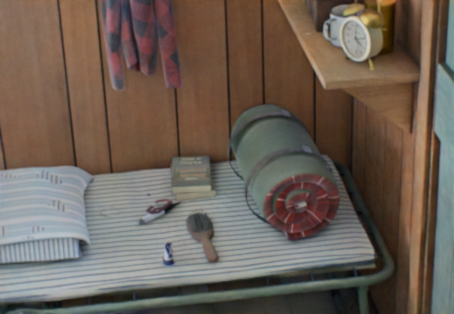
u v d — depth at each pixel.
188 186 3.048
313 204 2.813
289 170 2.766
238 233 2.904
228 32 3.169
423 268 2.707
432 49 2.446
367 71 2.578
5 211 2.811
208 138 3.312
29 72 3.141
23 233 2.772
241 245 2.850
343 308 3.338
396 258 2.968
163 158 3.321
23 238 2.767
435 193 2.604
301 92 3.286
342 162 3.411
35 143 3.242
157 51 3.051
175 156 3.324
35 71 3.143
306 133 3.016
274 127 2.964
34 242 2.770
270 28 3.181
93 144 3.269
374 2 2.622
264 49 3.208
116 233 2.922
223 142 3.325
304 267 2.785
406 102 2.666
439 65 2.437
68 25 3.095
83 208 2.925
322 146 3.377
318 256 2.792
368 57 2.583
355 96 2.640
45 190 2.906
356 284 2.779
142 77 3.195
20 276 2.759
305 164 2.782
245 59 3.214
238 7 3.140
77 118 3.225
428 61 2.461
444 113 2.433
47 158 3.269
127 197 3.092
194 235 2.871
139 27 2.951
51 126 3.225
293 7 2.971
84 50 3.134
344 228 2.904
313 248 2.824
